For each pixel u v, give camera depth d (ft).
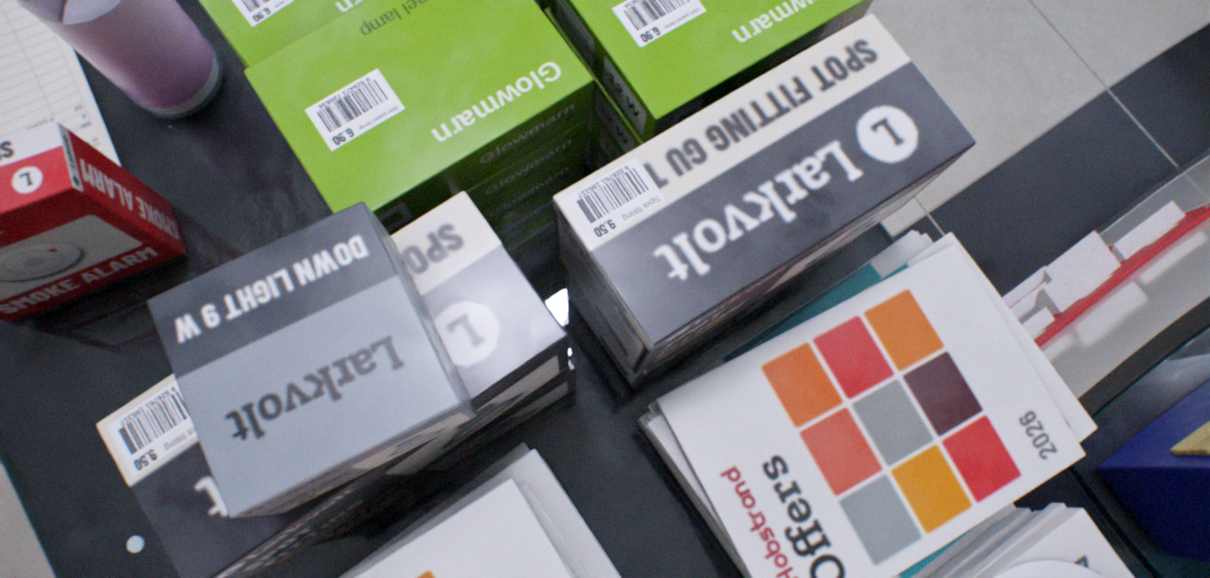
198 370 0.902
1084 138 5.645
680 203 1.148
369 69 1.209
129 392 1.696
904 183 1.166
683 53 1.232
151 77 1.643
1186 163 5.599
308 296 0.929
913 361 1.453
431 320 1.063
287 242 0.946
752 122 1.185
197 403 0.892
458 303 1.099
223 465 0.875
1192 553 1.560
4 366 1.703
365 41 1.222
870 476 1.396
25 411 1.678
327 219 0.955
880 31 1.233
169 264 1.775
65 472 1.647
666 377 1.738
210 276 0.932
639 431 1.706
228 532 1.010
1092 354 2.541
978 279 1.516
